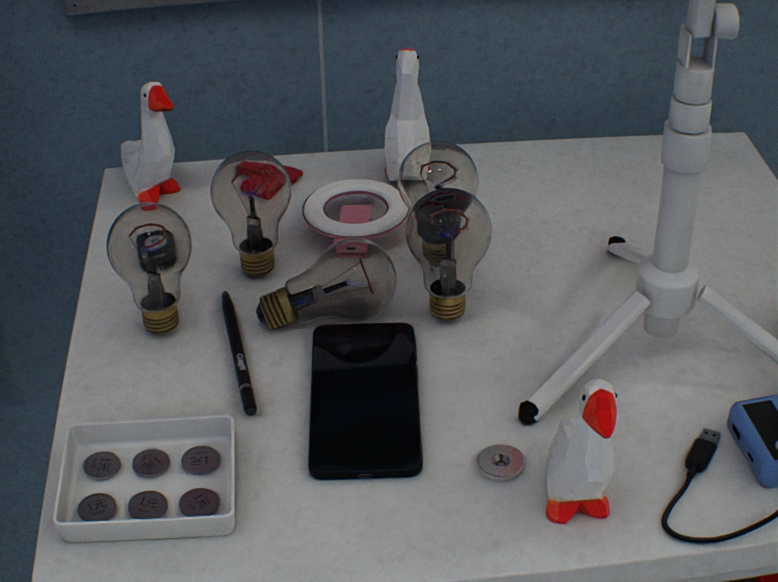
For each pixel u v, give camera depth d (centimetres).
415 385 78.7
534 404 76.4
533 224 95.9
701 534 68.3
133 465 73.3
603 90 110.4
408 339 82.5
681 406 77.6
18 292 117.8
